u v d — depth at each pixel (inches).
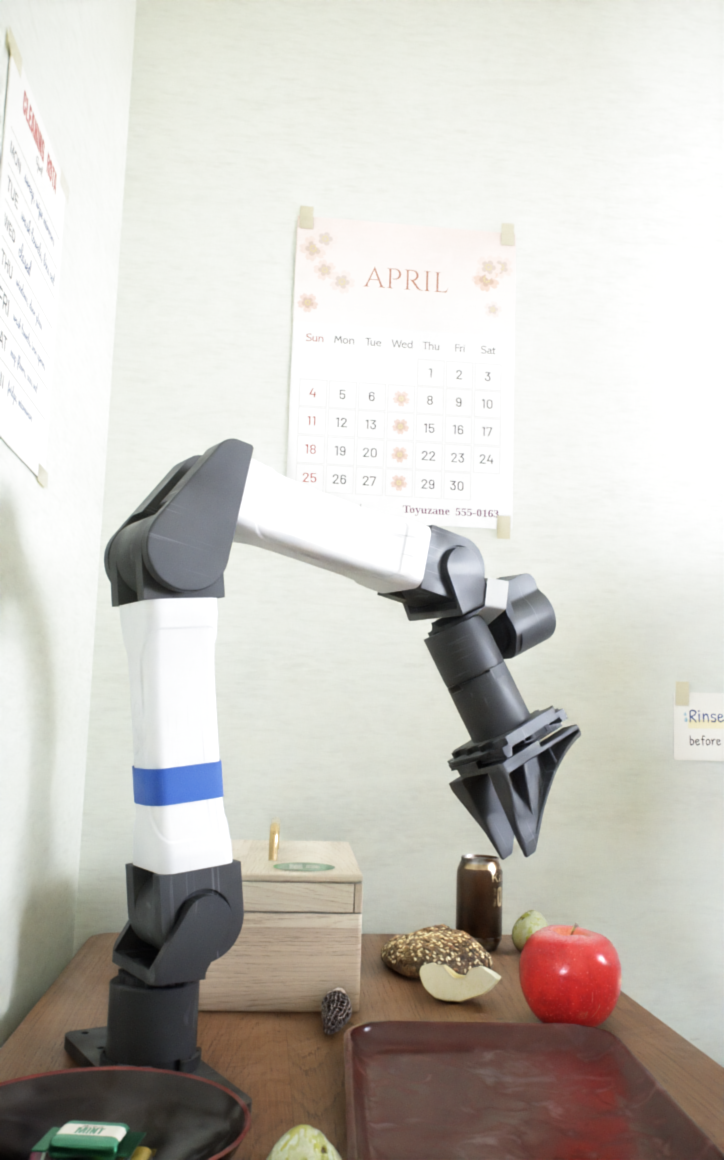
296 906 35.18
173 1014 27.18
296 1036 32.11
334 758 50.21
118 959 28.65
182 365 51.80
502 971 41.42
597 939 33.73
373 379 52.80
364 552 32.35
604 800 51.54
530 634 35.89
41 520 37.09
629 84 56.79
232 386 51.96
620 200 55.83
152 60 53.66
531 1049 30.67
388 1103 26.05
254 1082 27.94
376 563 32.51
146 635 28.03
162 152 53.09
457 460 52.78
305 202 53.67
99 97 44.75
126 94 52.13
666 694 52.61
